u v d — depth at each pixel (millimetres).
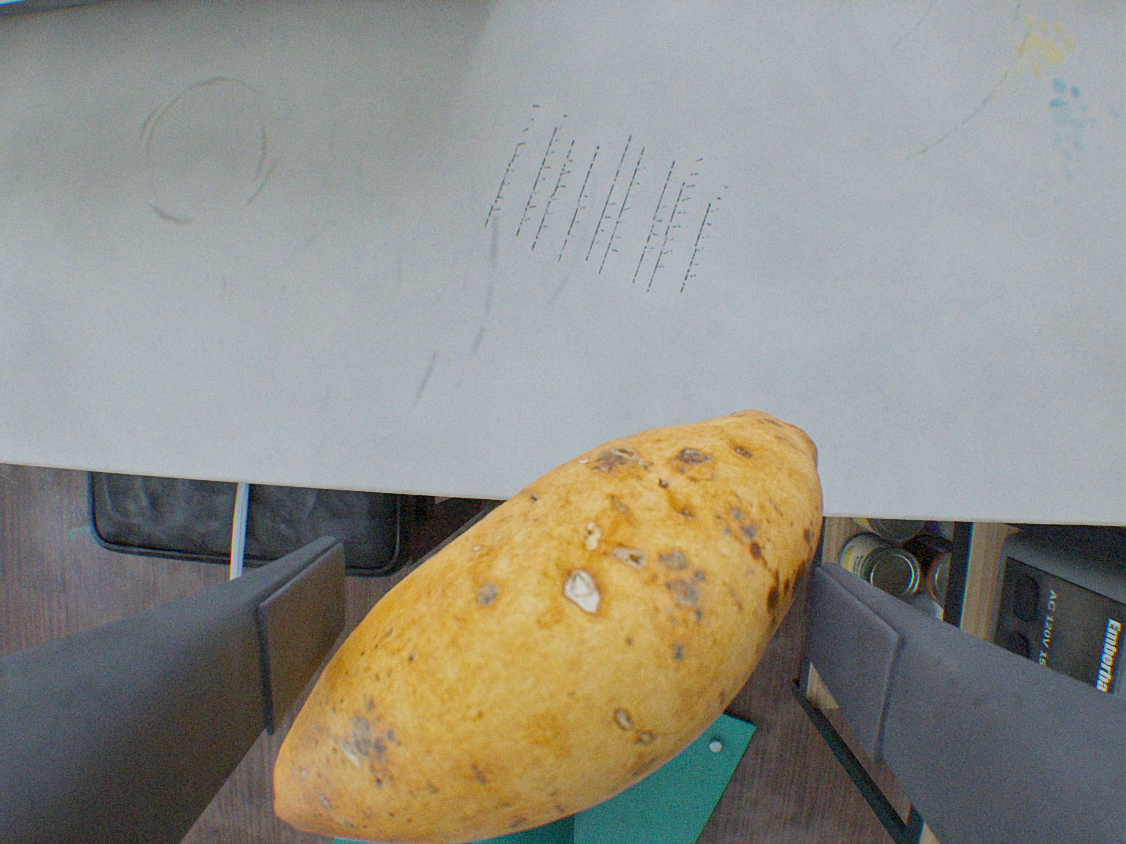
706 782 1080
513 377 308
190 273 307
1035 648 512
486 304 306
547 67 299
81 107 302
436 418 310
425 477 311
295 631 98
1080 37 293
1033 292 302
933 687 79
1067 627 474
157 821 61
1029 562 536
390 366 308
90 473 622
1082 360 304
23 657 62
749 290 304
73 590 1090
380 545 615
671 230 303
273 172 304
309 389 310
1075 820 51
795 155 300
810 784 1092
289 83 301
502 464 311
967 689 73
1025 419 306
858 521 949
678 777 1080
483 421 309
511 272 305
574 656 96
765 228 302
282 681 93
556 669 95
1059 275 301
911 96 297
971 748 68
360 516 604
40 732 50
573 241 304
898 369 306
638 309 306
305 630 103
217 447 312
